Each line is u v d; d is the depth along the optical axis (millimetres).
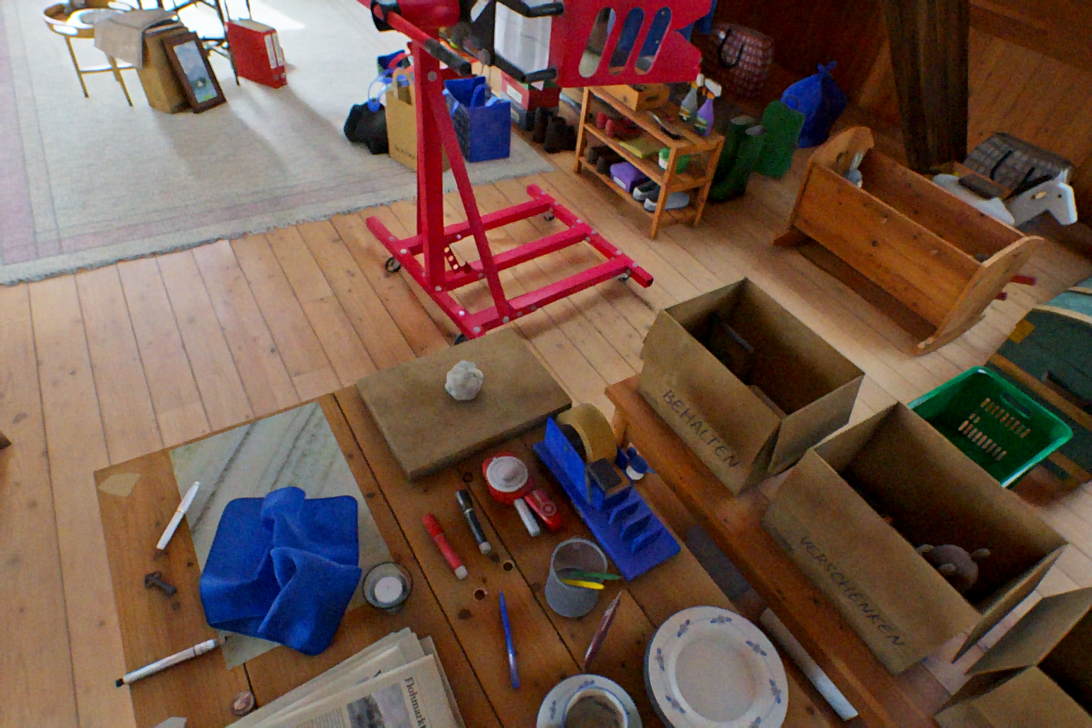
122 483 997
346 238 2774
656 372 1596
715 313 1634
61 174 2857
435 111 1897
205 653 839
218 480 1021
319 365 2234
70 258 2468
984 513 1273
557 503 1067
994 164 3432
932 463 1339
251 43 3561
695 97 2800
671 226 3146
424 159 2018
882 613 1208
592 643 820
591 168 3270
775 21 4960
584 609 940
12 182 2771
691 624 907
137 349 2189
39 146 2996
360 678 814
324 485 1038
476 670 864
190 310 2353
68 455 1868
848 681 1307
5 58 3582
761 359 1674
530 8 1553
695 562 1018
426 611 913
